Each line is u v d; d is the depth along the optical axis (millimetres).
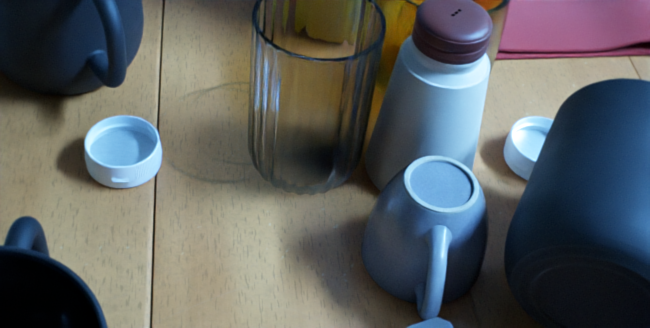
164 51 549
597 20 610
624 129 395
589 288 382
